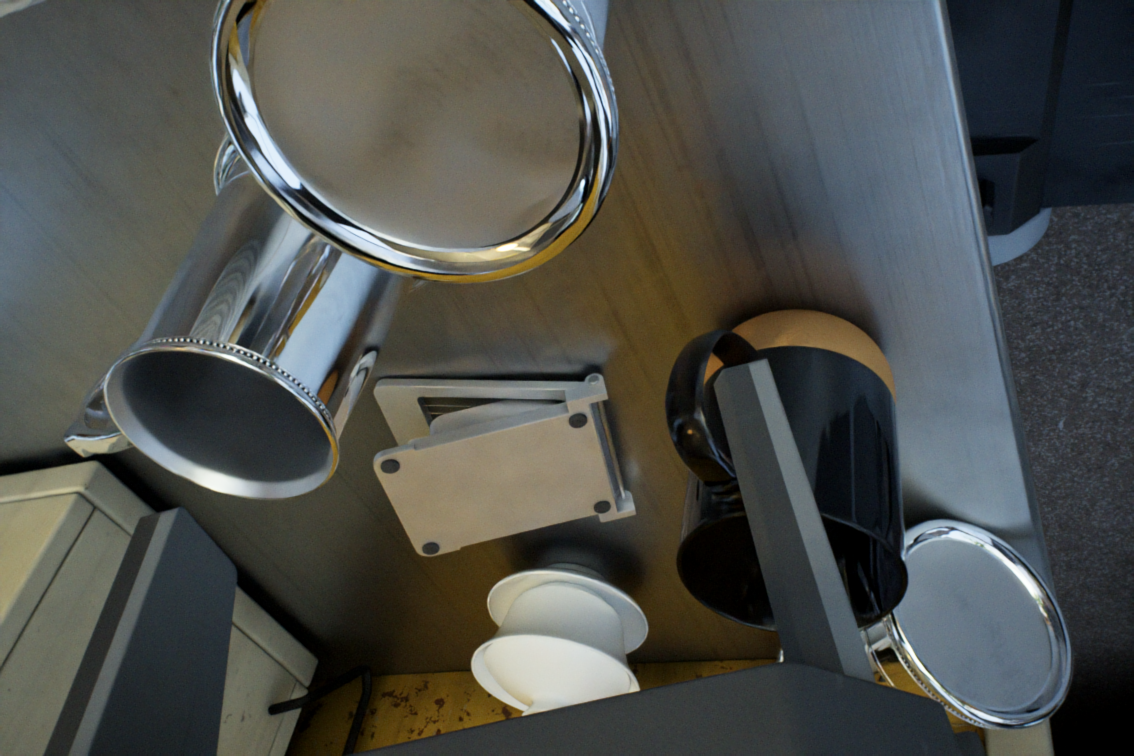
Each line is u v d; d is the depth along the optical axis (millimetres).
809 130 383
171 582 169
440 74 249
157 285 509
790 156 392
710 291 448
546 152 260
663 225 426
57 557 588
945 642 494
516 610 605
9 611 557
